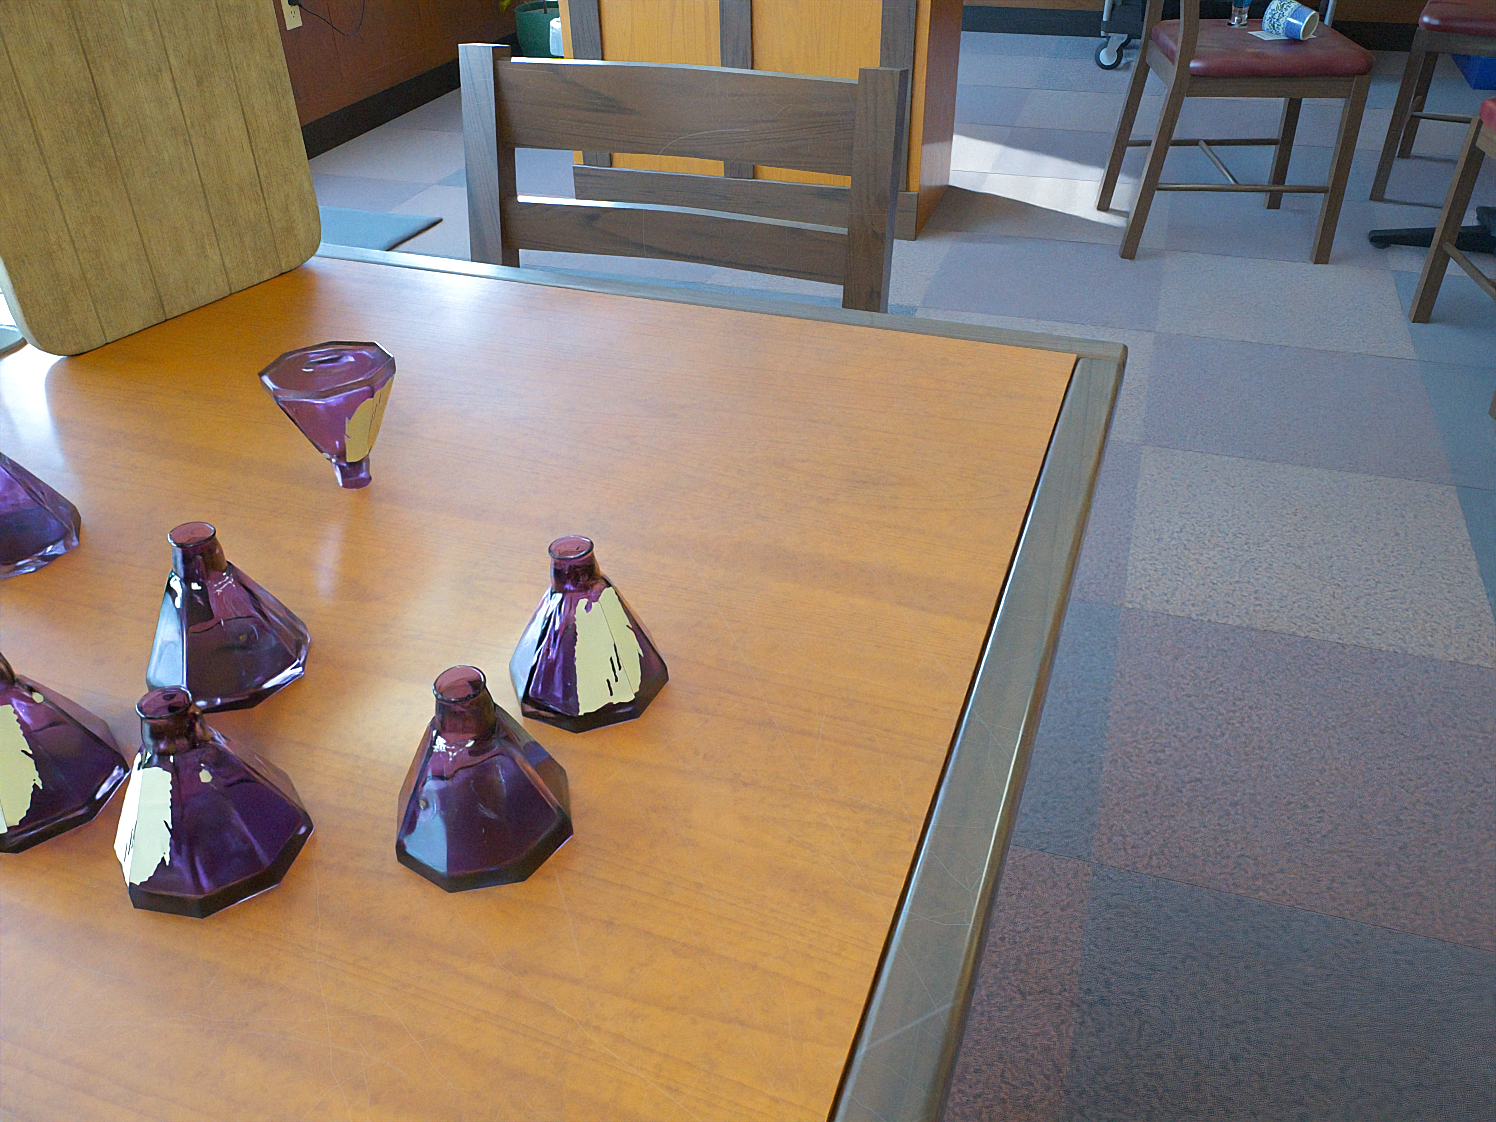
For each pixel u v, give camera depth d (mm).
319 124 3694
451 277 836
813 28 2815
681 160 3093
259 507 591
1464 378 2330
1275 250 2906
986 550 549
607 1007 356
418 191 3403
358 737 454
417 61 4127
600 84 1016
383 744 451
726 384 692
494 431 651
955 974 363
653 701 468
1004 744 444
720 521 573
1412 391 2290
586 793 428
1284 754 1496
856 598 521
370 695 474
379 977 366
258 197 811
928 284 2770
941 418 654
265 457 632
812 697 468
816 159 983
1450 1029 1179
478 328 764
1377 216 3090
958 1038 351
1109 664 1644
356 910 387
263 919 385
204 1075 340
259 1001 360
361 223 3160
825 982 362
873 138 946
